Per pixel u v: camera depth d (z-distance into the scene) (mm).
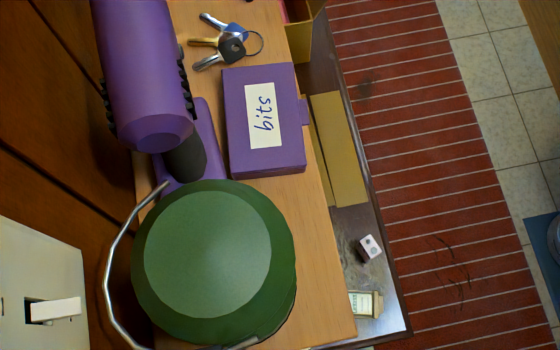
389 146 1579
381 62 1669
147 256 244
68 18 348
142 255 247
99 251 317
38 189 246
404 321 659
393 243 1486
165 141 286
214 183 266
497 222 1503
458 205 1520
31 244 215
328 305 403
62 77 312
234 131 426
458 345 1398
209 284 238
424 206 1519
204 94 461
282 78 441
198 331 242
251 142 422
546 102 1629
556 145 1584
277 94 436
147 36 281
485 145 1578
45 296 218
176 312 237
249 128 426
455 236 1491
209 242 243
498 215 1510
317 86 762
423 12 1727
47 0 313
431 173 1551
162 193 404
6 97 231
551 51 1680
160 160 412
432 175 1549
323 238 420
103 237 330
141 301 252
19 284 198
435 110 1615
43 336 209
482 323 1416
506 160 1569
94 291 294
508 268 1462
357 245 668
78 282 258
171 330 247
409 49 1684
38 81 273
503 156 1573
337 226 697
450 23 1721
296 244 418
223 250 242
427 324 1416
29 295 204
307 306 403
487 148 1582
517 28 1713
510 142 1587
